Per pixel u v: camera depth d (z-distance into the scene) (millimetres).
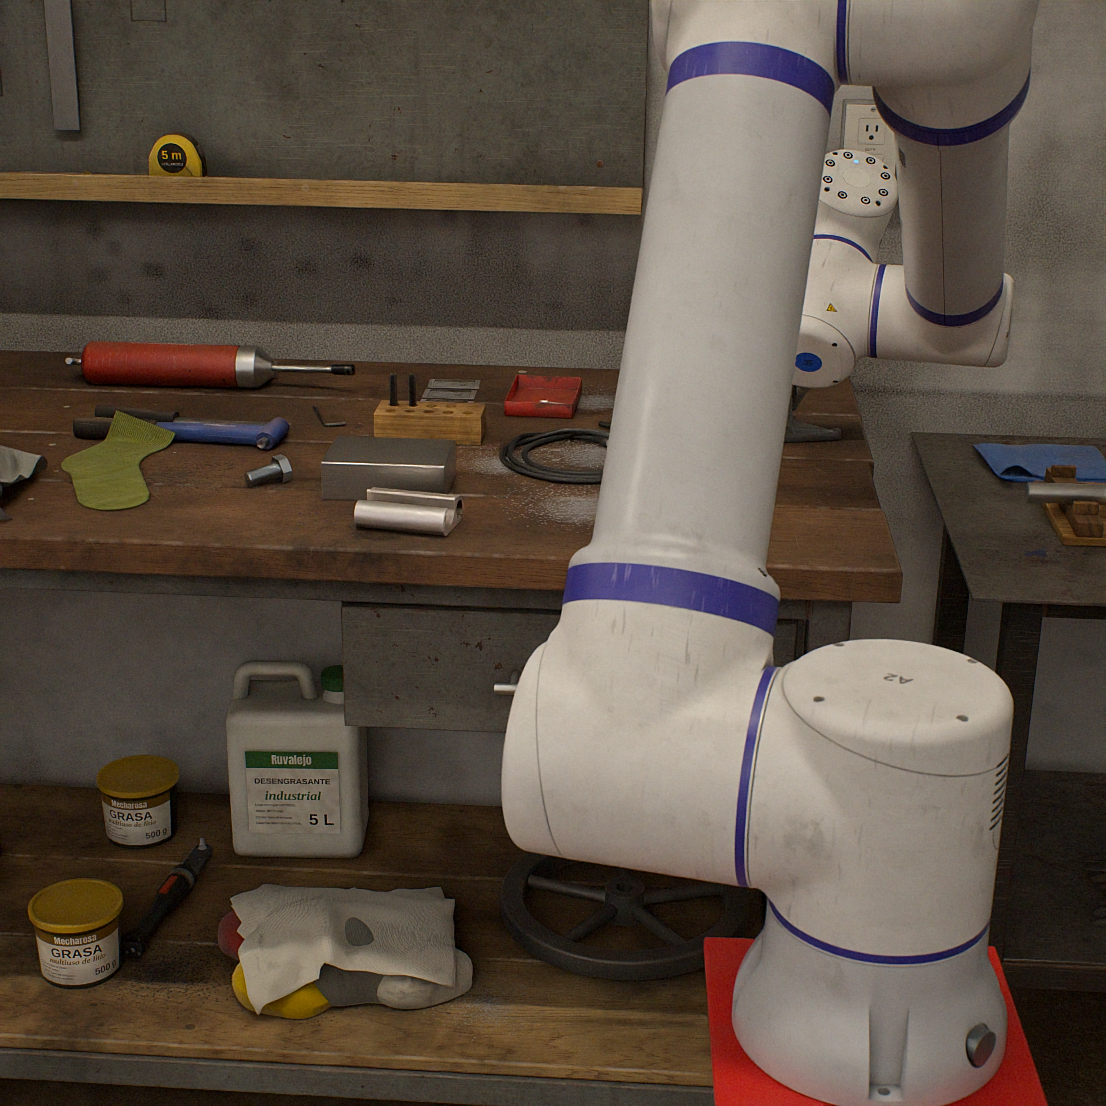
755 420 1323
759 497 1323
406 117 2473
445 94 2459
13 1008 2295
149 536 1943
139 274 2610
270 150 2503
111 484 2090
